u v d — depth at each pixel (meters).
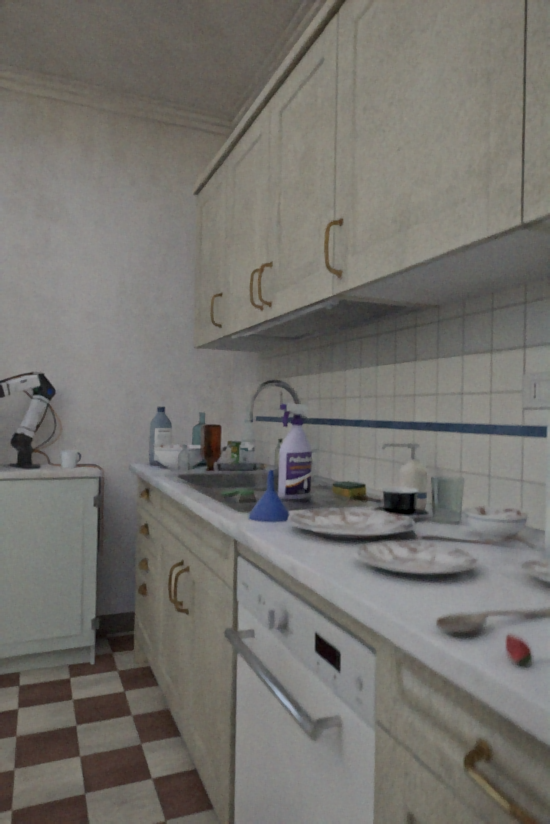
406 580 0.842
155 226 3.026
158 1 2.242
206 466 2.528
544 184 0.845
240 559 1.323
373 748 0.805
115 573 2.959
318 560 0.947
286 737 1.077
